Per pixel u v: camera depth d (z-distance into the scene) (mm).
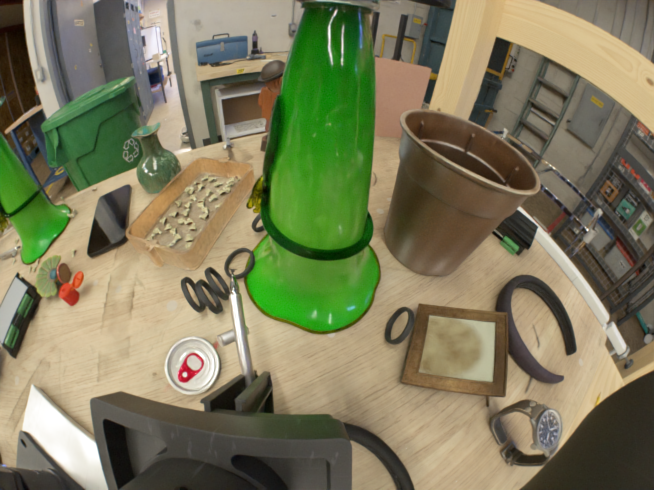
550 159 1971
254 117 1635
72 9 578
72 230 285
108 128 910
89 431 124
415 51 2063
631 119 618
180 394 179
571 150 1679
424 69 416
